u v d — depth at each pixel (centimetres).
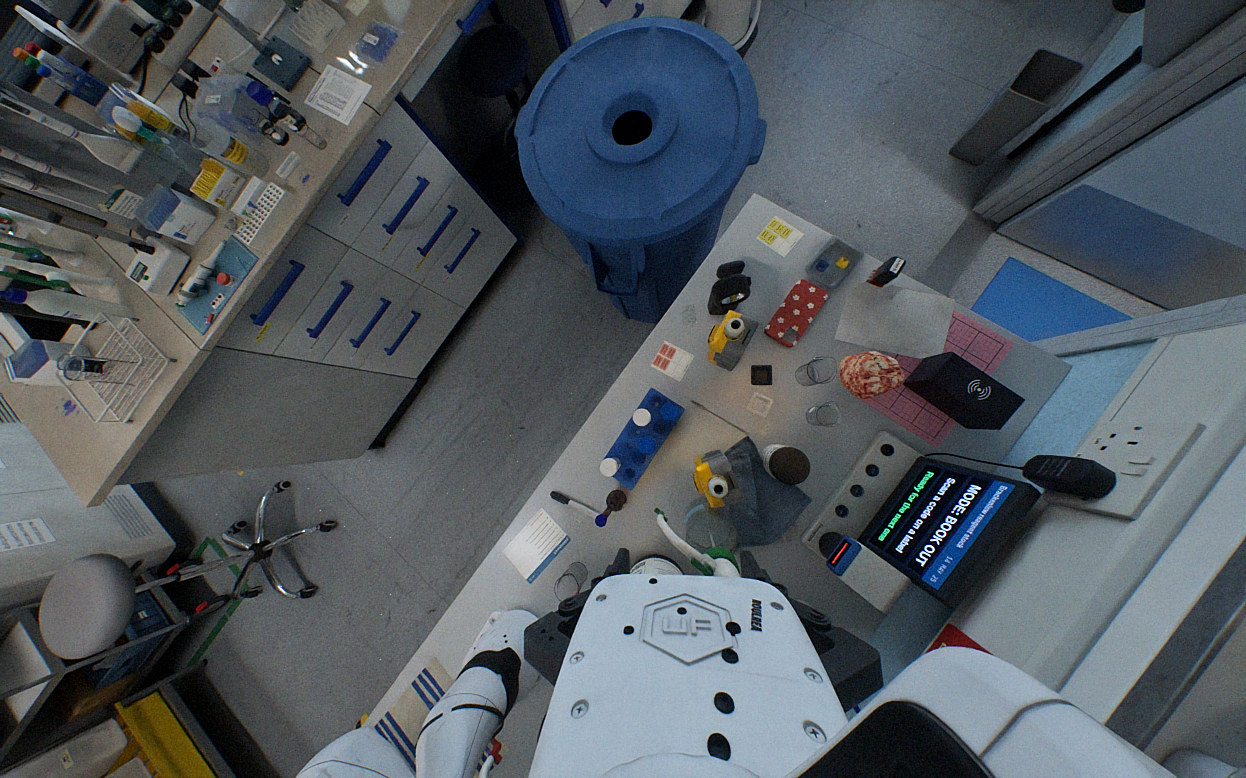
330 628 173.0
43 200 91.1
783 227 68.3
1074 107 120.1
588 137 81.2
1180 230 108.6
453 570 165.8
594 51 85.3
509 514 164.3
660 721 8.1
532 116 85.7
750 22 169.6
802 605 15.9
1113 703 16.3
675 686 9.1
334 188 95.4
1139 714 15.5
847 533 58.2
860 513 58.2
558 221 81.8
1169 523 33.3
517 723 66.1
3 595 136.4
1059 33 148.1
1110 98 105.6
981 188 146.3
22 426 183.2
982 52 152.5
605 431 69.7
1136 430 39.2
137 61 105.7
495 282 179.7
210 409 103.2
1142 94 93.2
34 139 77.8
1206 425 34.9
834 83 161.9
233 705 177.1
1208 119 87.4
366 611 170.8
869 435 61.7
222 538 174.5
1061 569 37.7
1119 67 107.4
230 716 176.7
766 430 64.6
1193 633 15.6
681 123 79.3
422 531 170.7
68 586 118.1
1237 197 95.8
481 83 122.2
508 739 66.0
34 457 175.2
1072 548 38.1
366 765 35.9
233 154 85.6
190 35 102.6
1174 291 123.6
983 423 54.6
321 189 90.4
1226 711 15.5
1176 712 15.8
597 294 169.6
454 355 178.8
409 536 171.6
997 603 40.9
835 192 156.2
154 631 160.5
